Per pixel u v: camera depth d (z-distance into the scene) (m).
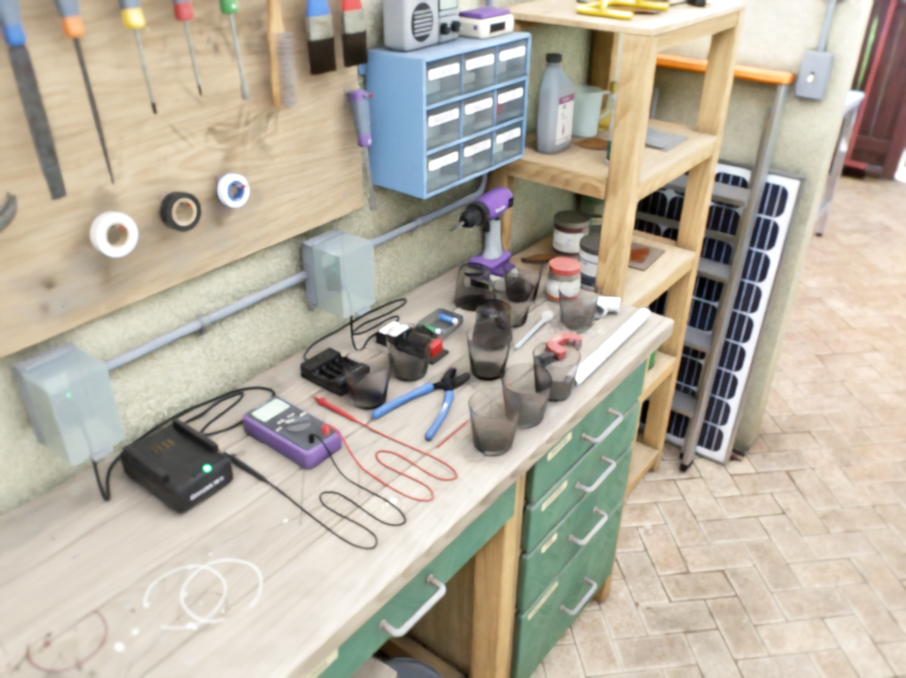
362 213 1.649
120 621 1.026
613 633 2.087
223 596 1.063
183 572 1.101
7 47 0.959
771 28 2.156
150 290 1.244
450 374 1.519
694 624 2.113
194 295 1.368
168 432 1.290
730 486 2.596
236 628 1.019
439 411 1.439
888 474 2.651
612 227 1.789
